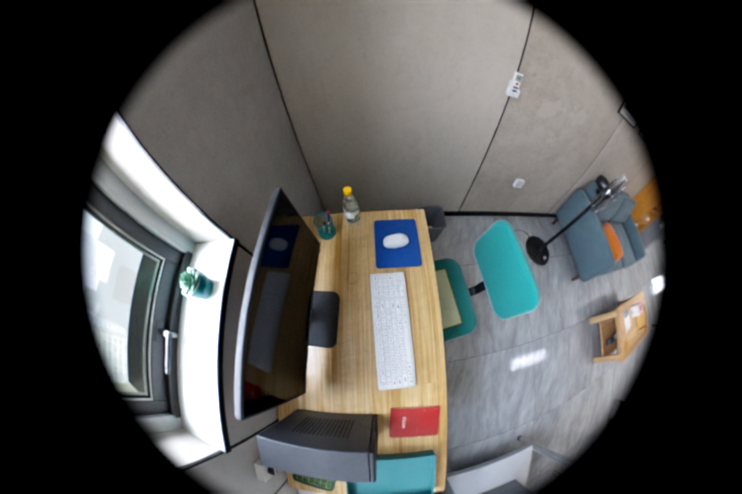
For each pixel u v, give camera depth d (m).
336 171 1.274
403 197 1.553
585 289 1.358
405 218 0.907
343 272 0.809
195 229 0.445
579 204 1.227
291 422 0.437
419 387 0.606
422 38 0.517
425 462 0.456
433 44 0.539
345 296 0.766
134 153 0.167
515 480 0.521
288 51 0.535
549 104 0.667
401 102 0.838
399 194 1.519
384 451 0.495
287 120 0.854
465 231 1.707
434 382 0.610
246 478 0.247
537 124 0.821
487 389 1.130
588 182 1.158
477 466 0.710
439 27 0.455
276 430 0.363
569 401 0.903
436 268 1.092
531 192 1.424
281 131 0.804
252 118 0.551
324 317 0.721
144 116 0.145
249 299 0.341
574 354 1.105
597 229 1.035
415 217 0.908
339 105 0.843
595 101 0.477
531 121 0.815
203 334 0.392
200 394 0.316
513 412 1.001
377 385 0.618
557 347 1.175
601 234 0.995
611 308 1.197
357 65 0.650
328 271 0.813
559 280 1.439
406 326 0.695
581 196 1.189
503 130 0.925
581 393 0.897
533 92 0.639
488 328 1.337
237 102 0.444
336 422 0.479
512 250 0.688
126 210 0.231
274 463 0.270
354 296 0.765
